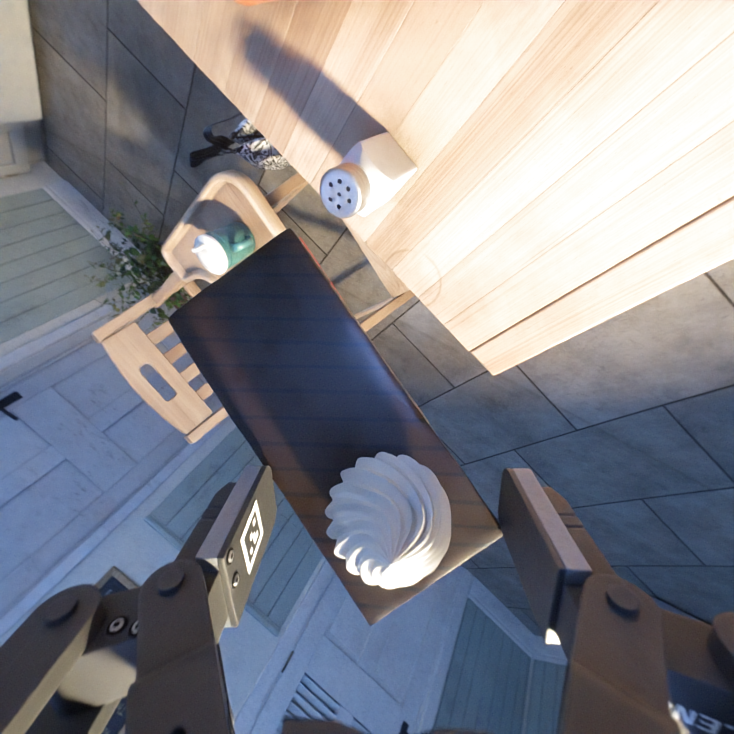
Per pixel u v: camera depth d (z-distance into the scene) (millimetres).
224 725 51
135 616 76
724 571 1558
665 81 250
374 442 119
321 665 1873
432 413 1858
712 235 283
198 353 123
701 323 1097
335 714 1831
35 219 2046
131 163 1872
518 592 2421
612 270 326
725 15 226
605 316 350
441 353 1618
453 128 323
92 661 71
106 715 76
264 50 362
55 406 1872
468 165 333
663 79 250
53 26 1621
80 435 1876
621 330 1212
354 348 120
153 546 1713
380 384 119
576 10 251
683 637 69
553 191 314
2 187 2035
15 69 1670
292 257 122
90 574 1563
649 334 1179
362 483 105
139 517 1731
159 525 1744
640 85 257
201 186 1734
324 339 121
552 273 351
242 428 121
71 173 2162
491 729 2194
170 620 70
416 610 2271
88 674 71
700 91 246
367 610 118
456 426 1828
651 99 258
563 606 80
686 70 244
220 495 109
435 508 101
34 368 1868
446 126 324
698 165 265
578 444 1544
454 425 1831
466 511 117
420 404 1862
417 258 410
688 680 64
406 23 297
